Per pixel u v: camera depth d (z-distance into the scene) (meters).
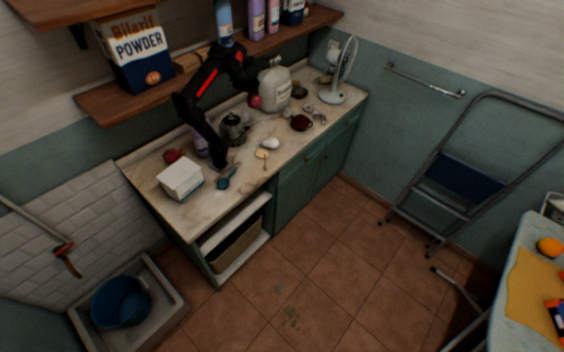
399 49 1.408
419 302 1.723
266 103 1.447
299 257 1.891
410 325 1.633
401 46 1.392
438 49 1.284
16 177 0.916
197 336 1.559
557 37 0.995
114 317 1.531
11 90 0.778
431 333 1.609
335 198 2.236
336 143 1.788
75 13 0.617
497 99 1.237
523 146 1.275
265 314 1.647
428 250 1.958
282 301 1.699
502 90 1.204
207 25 1.140
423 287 1.784
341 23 1.544
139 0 0.700
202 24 1.120
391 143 1.794
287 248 1.933
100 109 0.859
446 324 1.644
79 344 1.374
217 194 1.138
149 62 0.890
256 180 1.195
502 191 1.391
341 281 1.792
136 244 1.602
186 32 1.086
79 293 1.468
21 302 1.209
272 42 1.218
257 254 1.897
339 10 1.508
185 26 1.068
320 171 1.862
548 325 0.867
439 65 1.322
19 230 1.018
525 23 1.031
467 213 1.627
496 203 1.533
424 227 1.787
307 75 1.801
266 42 1.216
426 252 1.948
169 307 1.609
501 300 0.914
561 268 0.994
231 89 1.476
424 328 1.625
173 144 1.327
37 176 0.965
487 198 1.553
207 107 1.415
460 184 1.527
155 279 1.713
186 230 1.024
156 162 1.246
